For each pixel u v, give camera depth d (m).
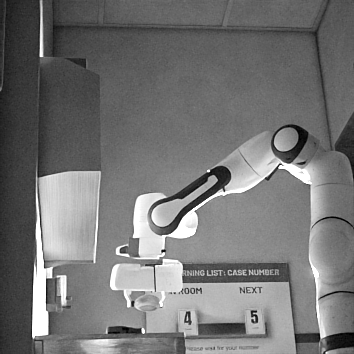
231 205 4.070
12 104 1.962
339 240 2.138
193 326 3.762
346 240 2.146
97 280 3.851
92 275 3.858
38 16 2.066
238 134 4.230
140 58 4.351
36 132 1.939
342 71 4.091
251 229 4.030
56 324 3.750
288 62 4.434
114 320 3.784
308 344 3.824
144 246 2.512
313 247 2.153
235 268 3.922
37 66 2.010
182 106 4.262
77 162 2.134
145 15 4.341
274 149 2.341
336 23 4.185
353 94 3.931
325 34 4.365
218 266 3.918
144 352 1.948
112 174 4.072
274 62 4.425
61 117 2.181
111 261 3.894
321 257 2.134
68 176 2.166
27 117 1.952
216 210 4.051
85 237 2.534
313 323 3.873
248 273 3.919
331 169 2.291
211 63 4.383
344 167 2.301
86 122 2.182
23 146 1.922
